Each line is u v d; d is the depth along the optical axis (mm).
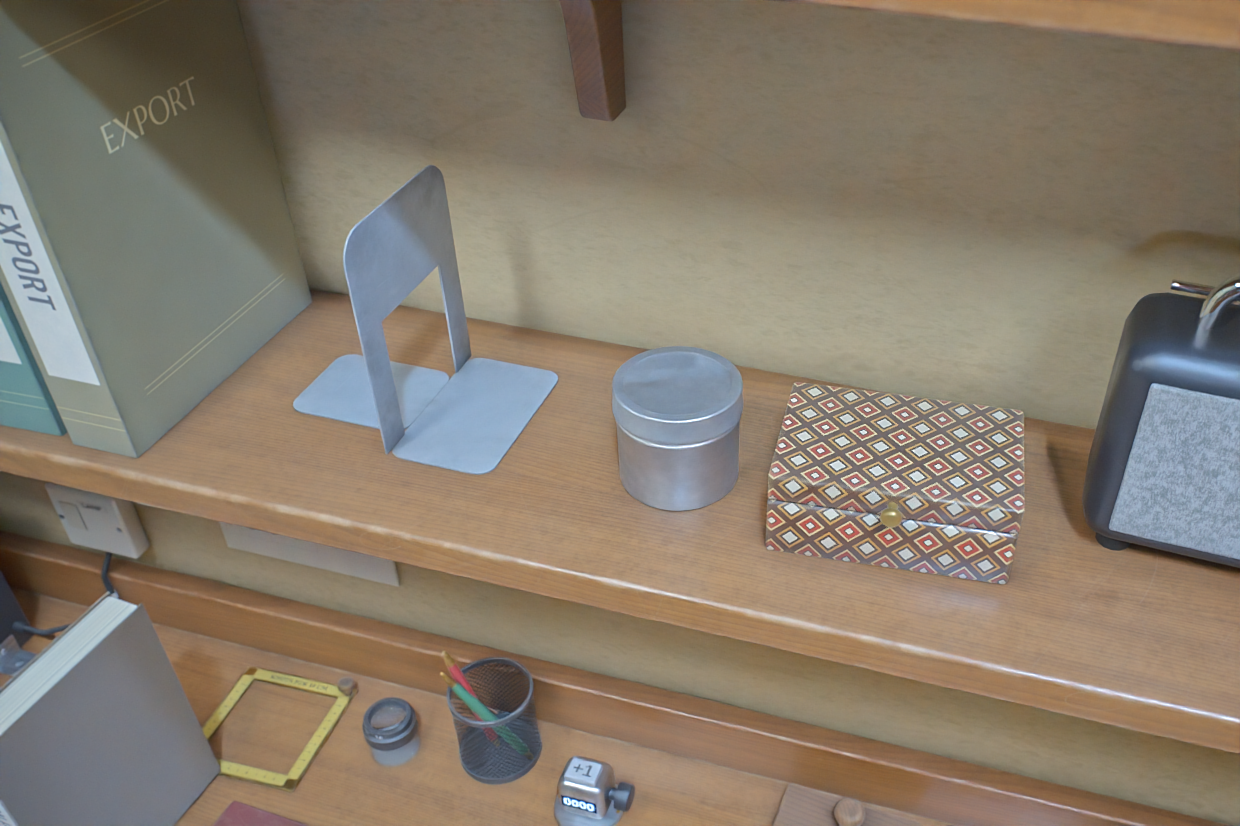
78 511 1195
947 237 764
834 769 1100
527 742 1163
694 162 782
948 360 822
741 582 688
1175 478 653
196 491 744
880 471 678
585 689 1135
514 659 1163
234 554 1209
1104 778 1047
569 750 1160
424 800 1111
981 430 712
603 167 804
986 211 745
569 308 888
